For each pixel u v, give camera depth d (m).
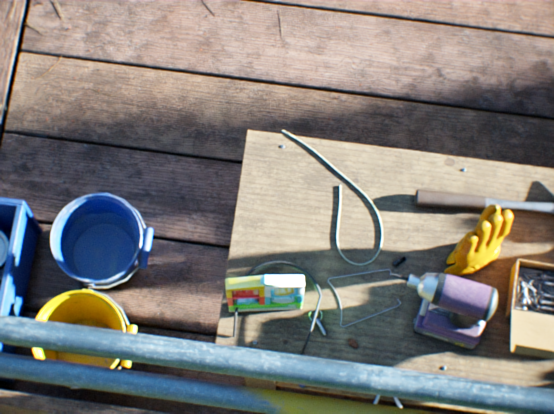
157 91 3.520
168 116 3.500
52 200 3.436
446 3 3.587
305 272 2.511
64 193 3.441
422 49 3.549
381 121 3.491
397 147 3.469
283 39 3.560
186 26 3.574
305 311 2.530
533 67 3.531
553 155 3.459
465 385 2.180
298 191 2.600
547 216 2.581
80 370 2.625
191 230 3.409
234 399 2.606
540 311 2.482
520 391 2.177
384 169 2.611
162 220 3.417
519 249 2.562
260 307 2.517
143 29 3.572
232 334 2.519
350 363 2.201
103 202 3.269
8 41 3.566
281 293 2.407
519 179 2.603
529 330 2.418
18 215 3.133
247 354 2.198
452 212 2.585
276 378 2.197
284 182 2.605
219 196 3.435
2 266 3.254
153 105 3.509
